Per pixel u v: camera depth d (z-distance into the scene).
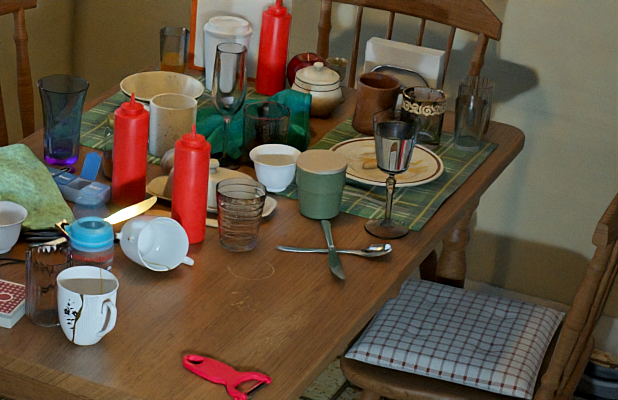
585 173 3.699
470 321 2.885
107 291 2.241
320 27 3.570
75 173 2.756
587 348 2.894
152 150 2.835
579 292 2.571
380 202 2.701
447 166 2.873
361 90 2.971
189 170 2.492
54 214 2.557
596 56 3.610
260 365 2.202
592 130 3.663
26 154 2.689
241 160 2.852
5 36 3.934
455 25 3.447
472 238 3.877
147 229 2.494
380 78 3.023
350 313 2.355
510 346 2.809
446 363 2.755
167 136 2.809
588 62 3.623
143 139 2.610
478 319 2.894
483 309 2.931
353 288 2.429
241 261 2.490
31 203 2.554
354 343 2.868
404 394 2.735
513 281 3.859
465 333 2.843
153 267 2.426
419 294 2.974
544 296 3.833
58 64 4.194
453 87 3.790
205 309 2.340
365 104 2.974
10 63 3.981
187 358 2.192
